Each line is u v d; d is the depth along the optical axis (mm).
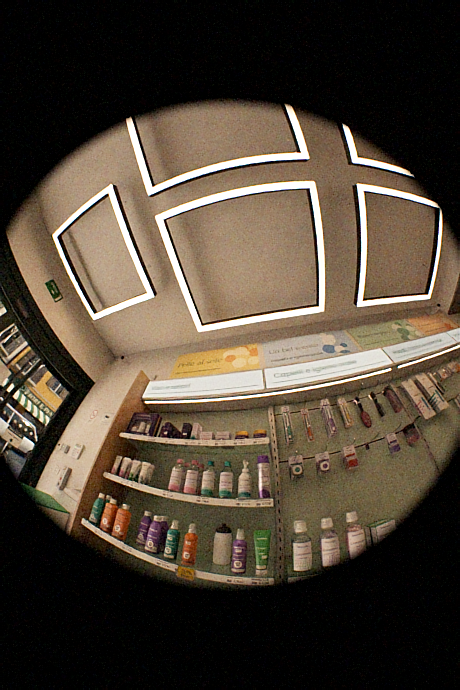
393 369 819
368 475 514
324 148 656
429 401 598
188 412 1193
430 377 707
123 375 1828
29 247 889
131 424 937
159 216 1027
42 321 1175
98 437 1108
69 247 1259
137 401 1114
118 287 1615
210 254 1401
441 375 644
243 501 461
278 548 368
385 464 512
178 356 1852
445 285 1050
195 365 1644
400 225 917
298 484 621
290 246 1300
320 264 1198
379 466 521
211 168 790
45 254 1126
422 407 585
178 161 846
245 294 1631
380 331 1325
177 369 1659
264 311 1734
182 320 1859
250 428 973
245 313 1764
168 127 600
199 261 1445
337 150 636
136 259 1250
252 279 1530
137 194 1015
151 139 665
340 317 1692
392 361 822
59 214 979
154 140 677
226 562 287
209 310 1766
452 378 606
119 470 685
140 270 1316
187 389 1136
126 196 1013
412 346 835
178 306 1751
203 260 1438
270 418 980
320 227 1007
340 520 396
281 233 1235
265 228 1222
